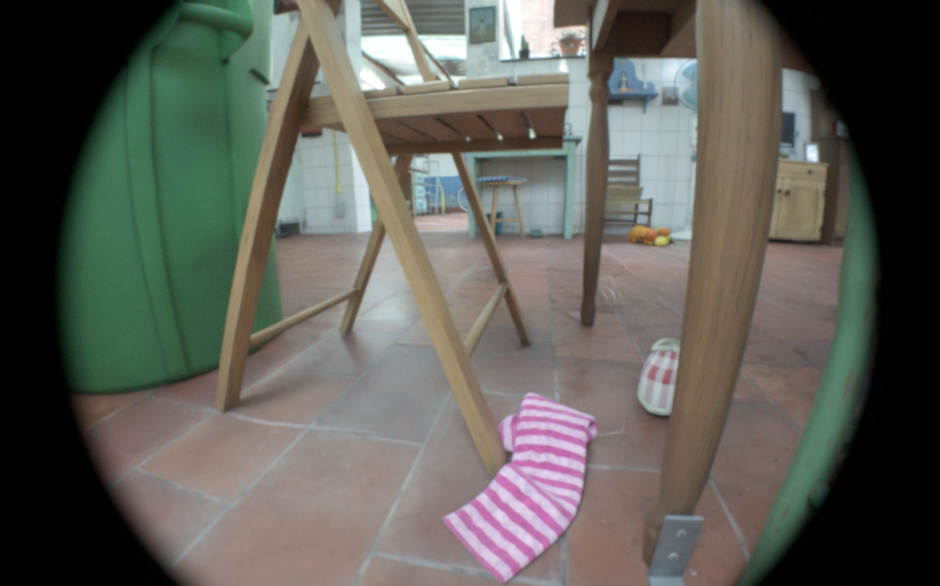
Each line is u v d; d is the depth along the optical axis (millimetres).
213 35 557
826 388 181
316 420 518
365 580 282
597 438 468
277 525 333
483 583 280
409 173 6012
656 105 2800
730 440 442
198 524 322
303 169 3567
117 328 531
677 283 1305
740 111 180
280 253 2279
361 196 3651
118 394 557
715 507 339
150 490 355
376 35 4536
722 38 176
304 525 336
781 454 401
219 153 618
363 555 306
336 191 3465
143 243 523
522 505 340
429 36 4557
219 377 503
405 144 699
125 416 495
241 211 670
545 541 311
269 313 801
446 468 421
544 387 603
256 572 279
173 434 465
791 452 401
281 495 373
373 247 786
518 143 650
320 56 330
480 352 744
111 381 540
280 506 358
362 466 424
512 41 4279
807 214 2407
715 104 190
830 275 1417
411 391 597
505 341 799
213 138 601
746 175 188
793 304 1014
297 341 816
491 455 398
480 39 2935
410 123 514
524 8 7164
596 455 436
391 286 1332
